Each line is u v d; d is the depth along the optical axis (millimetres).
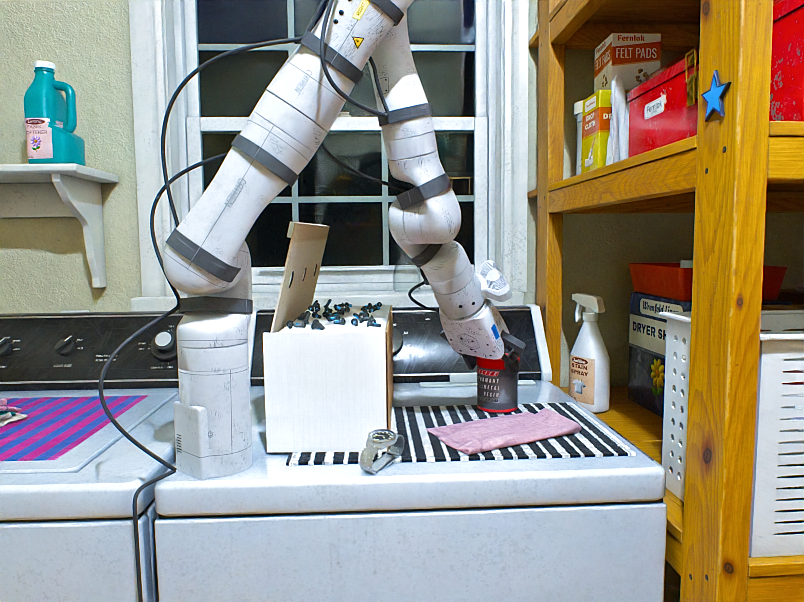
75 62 1507
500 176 1594
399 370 1335
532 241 1609
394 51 800
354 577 800
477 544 805
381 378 867
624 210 1417
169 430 1003
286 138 736
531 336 1389
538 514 805
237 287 833
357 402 871
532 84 1570
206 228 750
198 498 777
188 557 786
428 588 807
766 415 722
